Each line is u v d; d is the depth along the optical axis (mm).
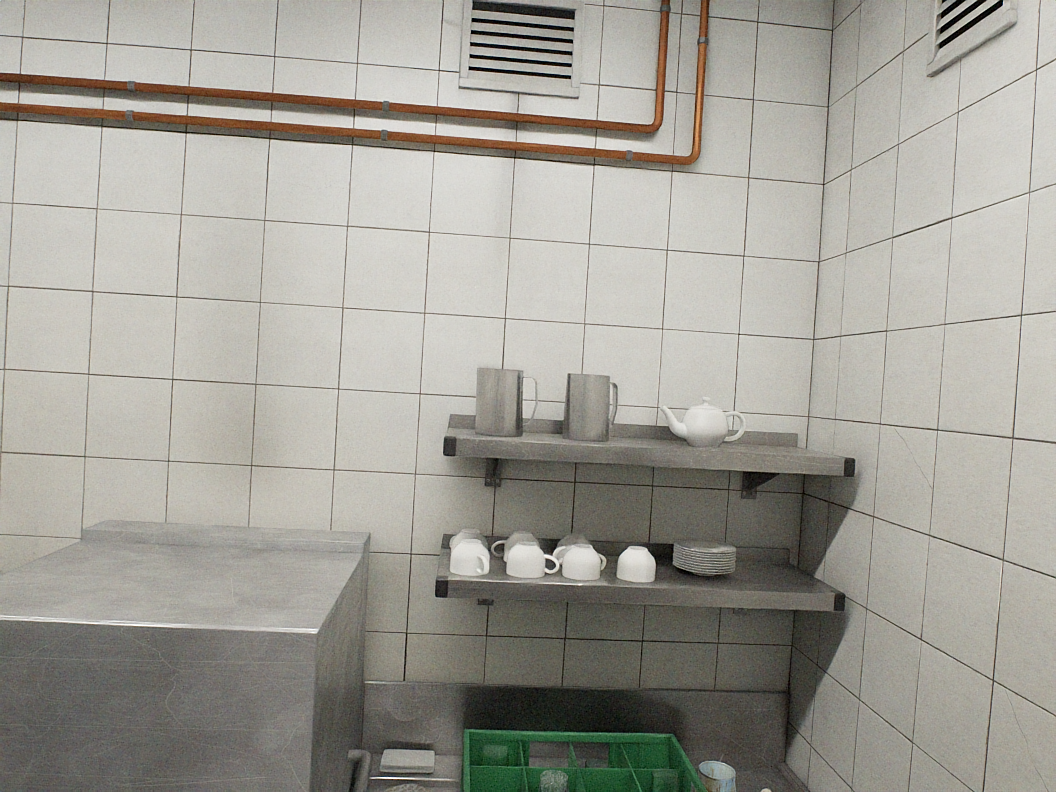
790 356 1950
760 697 1949
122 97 1807
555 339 1903
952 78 1428
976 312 1326
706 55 1913
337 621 1410
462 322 1884
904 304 1552
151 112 1814
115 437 1827
